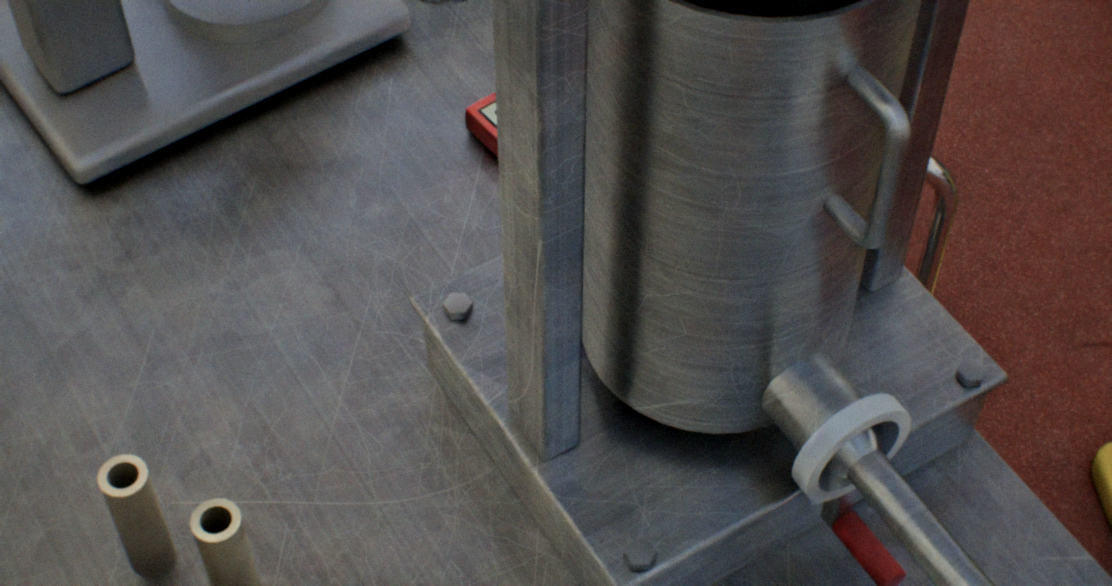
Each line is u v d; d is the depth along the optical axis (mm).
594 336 922
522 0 683
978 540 979
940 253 1407
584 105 731
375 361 1054
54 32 1106
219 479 1002
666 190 782
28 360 1054
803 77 714
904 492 851
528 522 985
